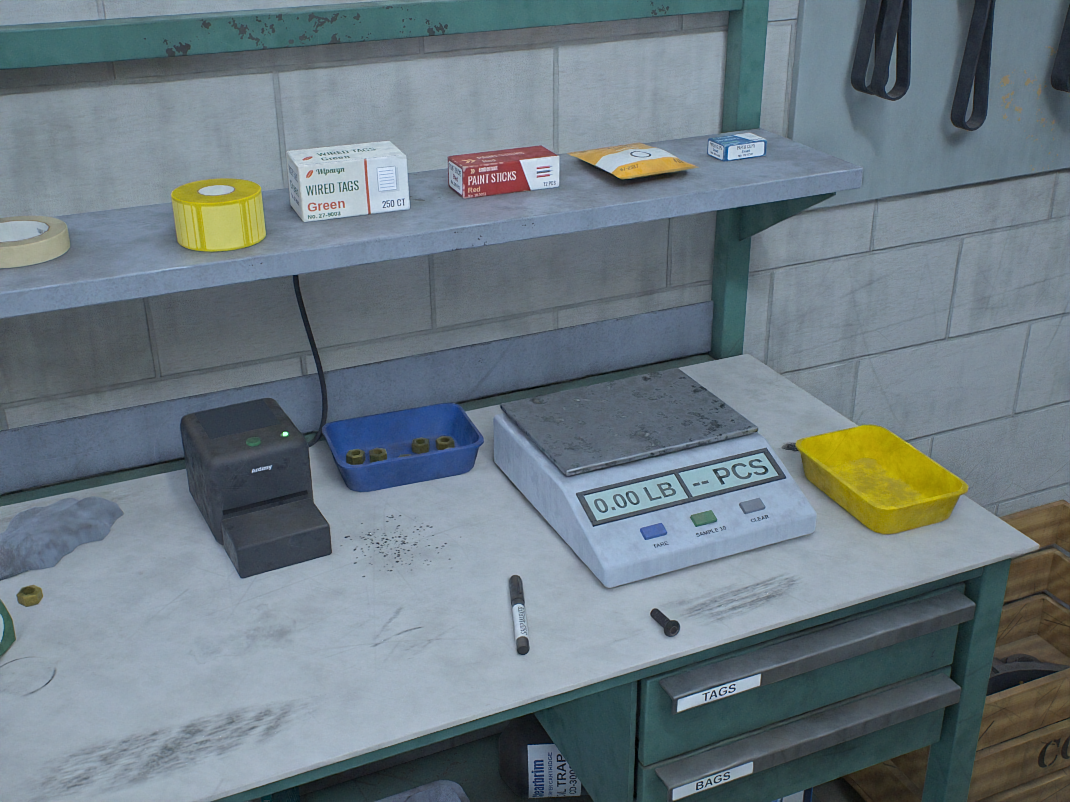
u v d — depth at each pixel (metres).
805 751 1.531
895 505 1.640
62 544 1.546
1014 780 2.175
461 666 1.350
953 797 1.757
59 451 1.699
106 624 1.423
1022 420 2.539
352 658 1.363
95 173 1.596
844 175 1.712
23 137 1.545
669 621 1.385
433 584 1.489
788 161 1.750
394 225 1.504
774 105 1.986
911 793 2.201
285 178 1.701
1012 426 2.534
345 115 1.701
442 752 2.214
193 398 1.749
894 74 2.038
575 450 1.578
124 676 1.340
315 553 1.534
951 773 1.732
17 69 1.512
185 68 1.591
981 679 1.674
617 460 1.557
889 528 1.572
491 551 1.553
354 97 1.697
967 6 2.045
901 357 2.326
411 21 1.637
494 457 1.732
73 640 1.397
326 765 1.267
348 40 1.613
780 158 1.765
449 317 1.893
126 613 1.442
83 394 1.704
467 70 1.749
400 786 2.140
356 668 1.348
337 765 1.273
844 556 1.539
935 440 2.455
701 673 1.434
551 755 2.044
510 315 1.936
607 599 1.459
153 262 1.390
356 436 1.779
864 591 1.472
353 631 1.407
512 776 2.055
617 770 1.518
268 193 1.626
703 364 2.054
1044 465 2.625
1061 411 2.578
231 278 1.406
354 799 2.113
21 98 1.527
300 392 1.814
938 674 1.636
